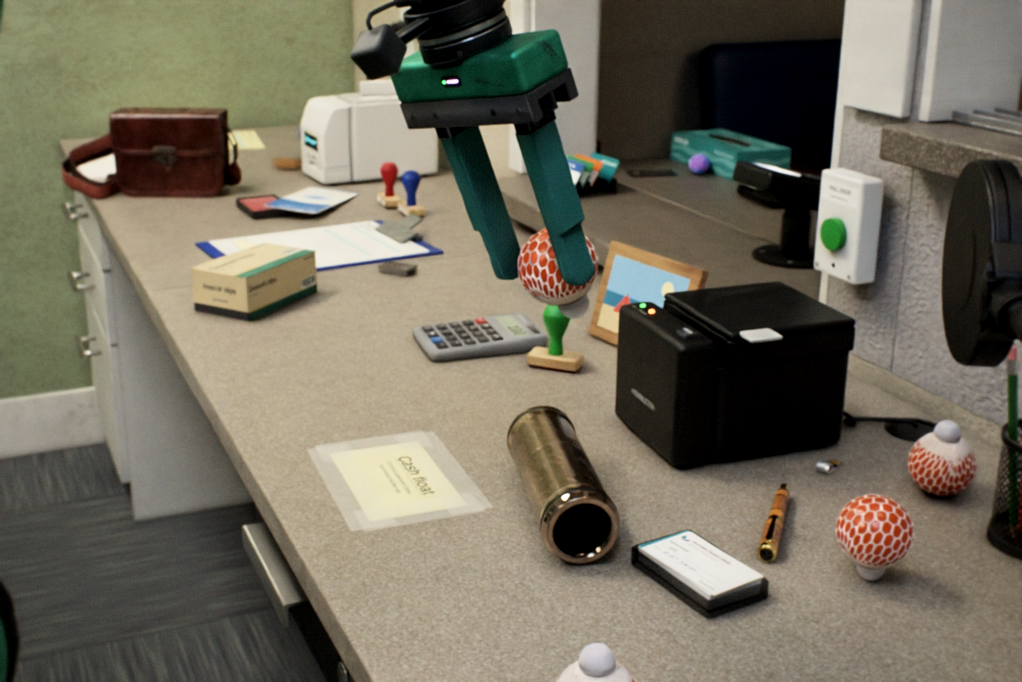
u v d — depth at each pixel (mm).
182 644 2229
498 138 2309
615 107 3376
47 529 2632
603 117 3370
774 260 1666
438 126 875
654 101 3419
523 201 2008
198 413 2650
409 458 1219
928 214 1310
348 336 1562
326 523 1092
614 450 1242
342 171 2384
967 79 1298
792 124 3467
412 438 1266
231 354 1497
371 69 779
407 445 1248
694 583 965
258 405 1347
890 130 1275
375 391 1387
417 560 1032
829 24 3577
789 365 1198
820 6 3547
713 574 975
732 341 1170
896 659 901
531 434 1134
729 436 1199
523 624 941
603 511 1013
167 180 2274
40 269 2893
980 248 765
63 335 2958
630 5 3307
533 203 1994
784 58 3426
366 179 2411
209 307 1636
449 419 1313
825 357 1210
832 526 1093
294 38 2976
